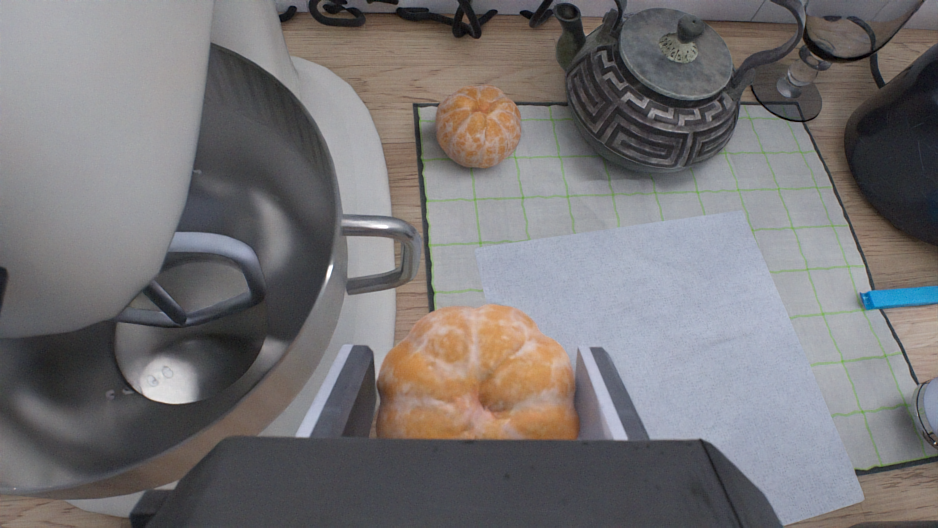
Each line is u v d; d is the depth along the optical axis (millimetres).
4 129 97
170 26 155
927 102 448
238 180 350
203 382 339
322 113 443
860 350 457
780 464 409
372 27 534
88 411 303
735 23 604
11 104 96
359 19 514
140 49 136
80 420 298
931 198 467
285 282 352
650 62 427
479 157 445
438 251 446
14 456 249
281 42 395
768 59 407
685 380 426
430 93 510
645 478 99
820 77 587
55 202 114
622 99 432
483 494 95
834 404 435
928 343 470
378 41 528
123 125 130
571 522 90
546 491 96
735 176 514
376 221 252
